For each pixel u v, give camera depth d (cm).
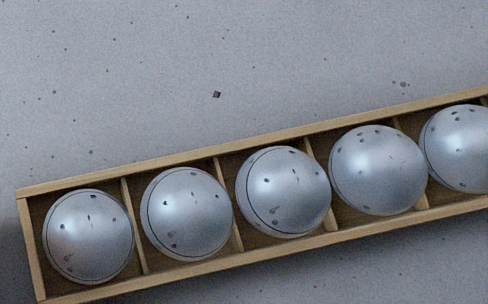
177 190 51.5
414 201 52.5
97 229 50.2
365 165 52.3
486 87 57.2
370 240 58.2
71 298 52.3
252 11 64.3
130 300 56.8
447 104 58.1
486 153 52.1
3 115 61.3
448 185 54.8
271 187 51.6
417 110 57.1
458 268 57.5
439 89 62.1
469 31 63.7
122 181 56.6
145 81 62.3
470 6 64.5
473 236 58.3
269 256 53.2
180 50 63.1
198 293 56.9
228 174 58.5
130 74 62.5
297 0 64.6
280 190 51.2
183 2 64.5
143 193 58.0
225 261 53.1
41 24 63.8
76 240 50.1
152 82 62.3
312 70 62.6
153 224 51.9
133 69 62.6
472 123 53.1
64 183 54.8
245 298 56.8
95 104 61.6
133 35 63.6
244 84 62.2
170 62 62.8
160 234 51.5
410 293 57.0
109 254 50.2
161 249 52.4
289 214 51.1
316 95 61.9
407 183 51.5
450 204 55.8
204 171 54.2
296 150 53.7
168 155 60.3
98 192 53.0
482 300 56.8
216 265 53.0
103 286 52.7
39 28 63.7
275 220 56.7
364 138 53.5
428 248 58.0
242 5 64.4
